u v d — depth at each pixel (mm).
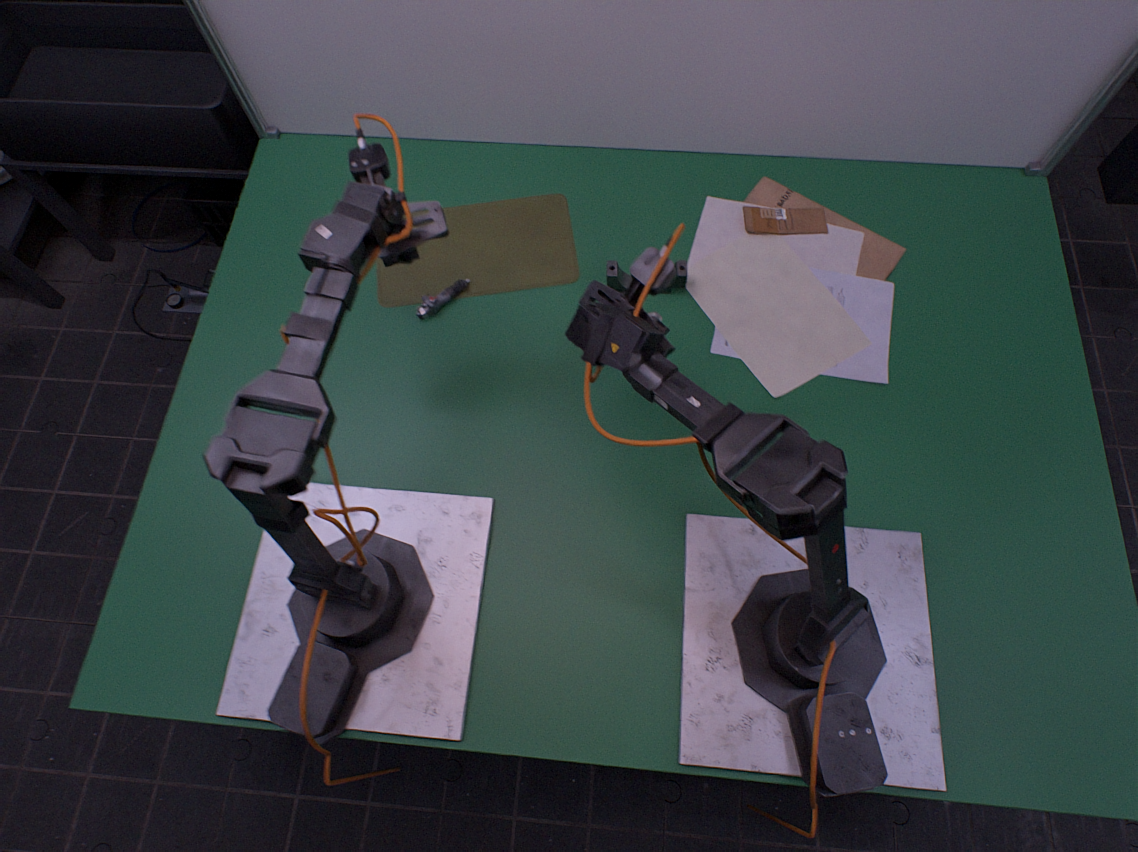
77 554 1867
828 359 1222
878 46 1164
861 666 941
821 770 921
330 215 814
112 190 2344
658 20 1158
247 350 1269
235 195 2311
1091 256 2120
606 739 1003
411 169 1418
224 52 1287
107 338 2122
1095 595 1057
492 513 1133
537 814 1597
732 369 1222
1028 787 962
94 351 2106
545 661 1047
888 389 1198
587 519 1128
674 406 800
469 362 1244
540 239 1340
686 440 767
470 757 1647
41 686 1740
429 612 1068
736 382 1212
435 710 1014
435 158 1427
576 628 1063
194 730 1689
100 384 2062
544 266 1316
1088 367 1979
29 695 1732
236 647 1057
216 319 1296
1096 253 2123
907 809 1576
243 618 1073
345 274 793
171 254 2235
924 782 958
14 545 1882
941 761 967
